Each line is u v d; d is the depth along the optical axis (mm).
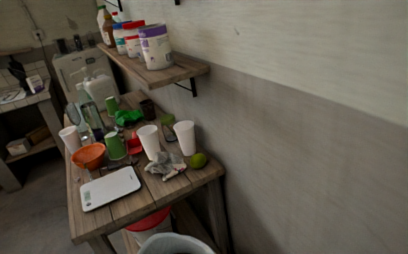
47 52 2523
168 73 782
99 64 2313
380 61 334
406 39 300
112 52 1310
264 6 496
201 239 1333
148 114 1445
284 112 560
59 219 1931
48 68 2583
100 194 932
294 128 549
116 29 1136
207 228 1670
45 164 2714
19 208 2118
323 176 521
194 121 1128
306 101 490
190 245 851
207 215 1546
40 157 2867
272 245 865
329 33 390
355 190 455
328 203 535
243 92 680
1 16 2277
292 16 444
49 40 2492
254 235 980
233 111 768
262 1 495
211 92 859
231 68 690
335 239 552
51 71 2608
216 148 1007
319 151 506
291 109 536
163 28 800
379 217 424
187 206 1555
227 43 664
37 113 2686
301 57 461
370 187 421
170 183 955
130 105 1753
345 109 416
